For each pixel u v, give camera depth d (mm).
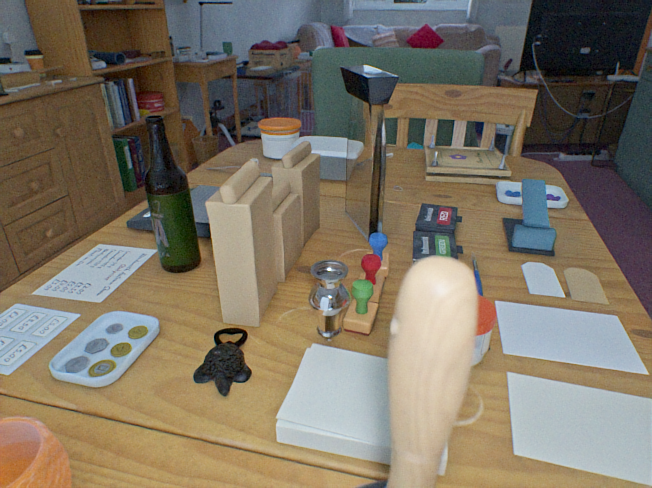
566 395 460
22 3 2231
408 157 1175
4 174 1798
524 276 662
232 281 526
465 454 401
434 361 176
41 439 340
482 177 1003
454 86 1247
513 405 449
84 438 416
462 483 377
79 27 2209
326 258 709
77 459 397
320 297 484
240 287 528
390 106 1292
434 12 6836
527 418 435
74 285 639
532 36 3579
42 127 1944
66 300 608
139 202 2831
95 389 469
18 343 529
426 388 182
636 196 2926
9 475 373
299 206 672
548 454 400
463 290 168
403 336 180
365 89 654
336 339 538
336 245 747
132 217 844
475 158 1061
